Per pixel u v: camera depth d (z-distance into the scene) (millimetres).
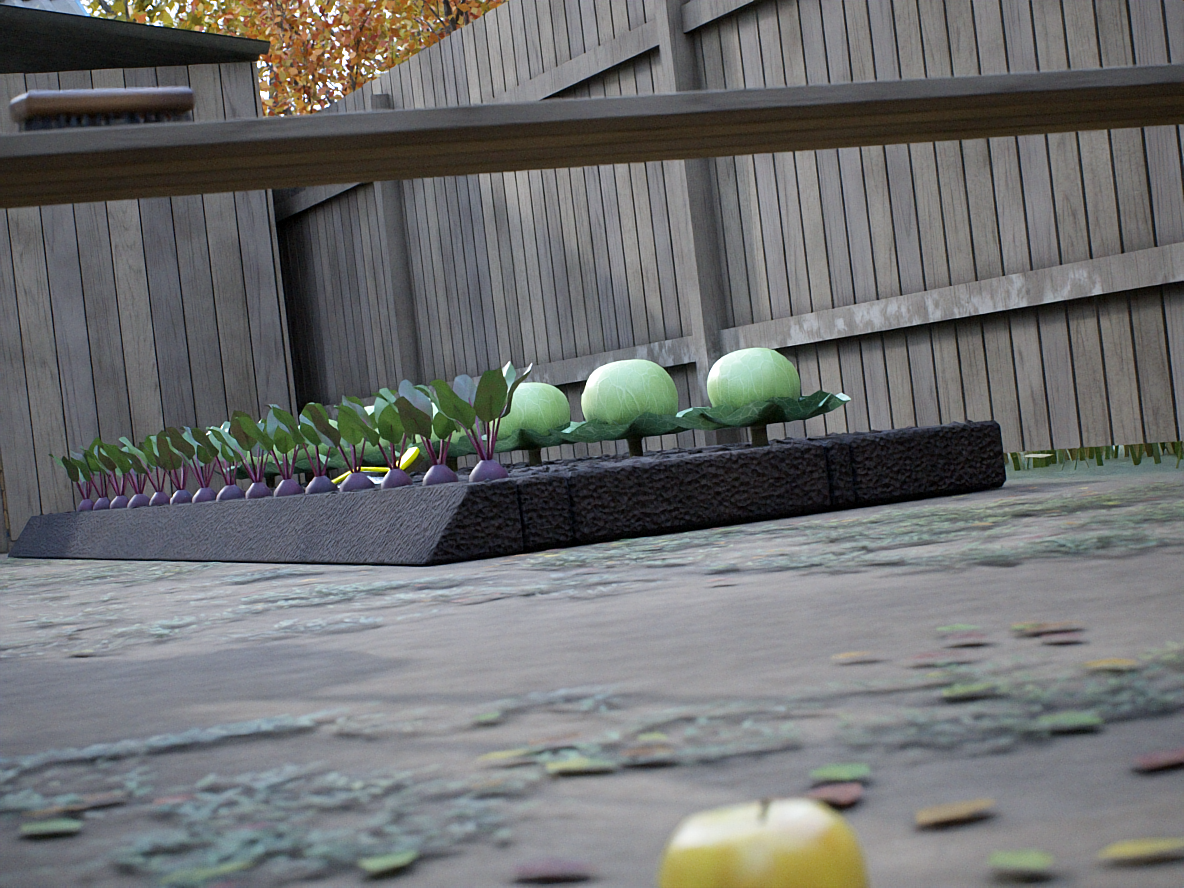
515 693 1983
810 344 6015
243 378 9608
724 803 1296
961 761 1345
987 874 1025
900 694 1678
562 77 7181
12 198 2187
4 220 9280
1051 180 4992
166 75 9538
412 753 1667
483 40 7815
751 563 3328
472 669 2239
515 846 1236
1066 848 1061
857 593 2599
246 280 9627
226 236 9604
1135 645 1806
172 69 9547
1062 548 2805
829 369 5940
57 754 1921
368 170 2294
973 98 2279
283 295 9694
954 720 1515
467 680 2140
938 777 1299
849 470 4619
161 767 1753
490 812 1319
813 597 2614
